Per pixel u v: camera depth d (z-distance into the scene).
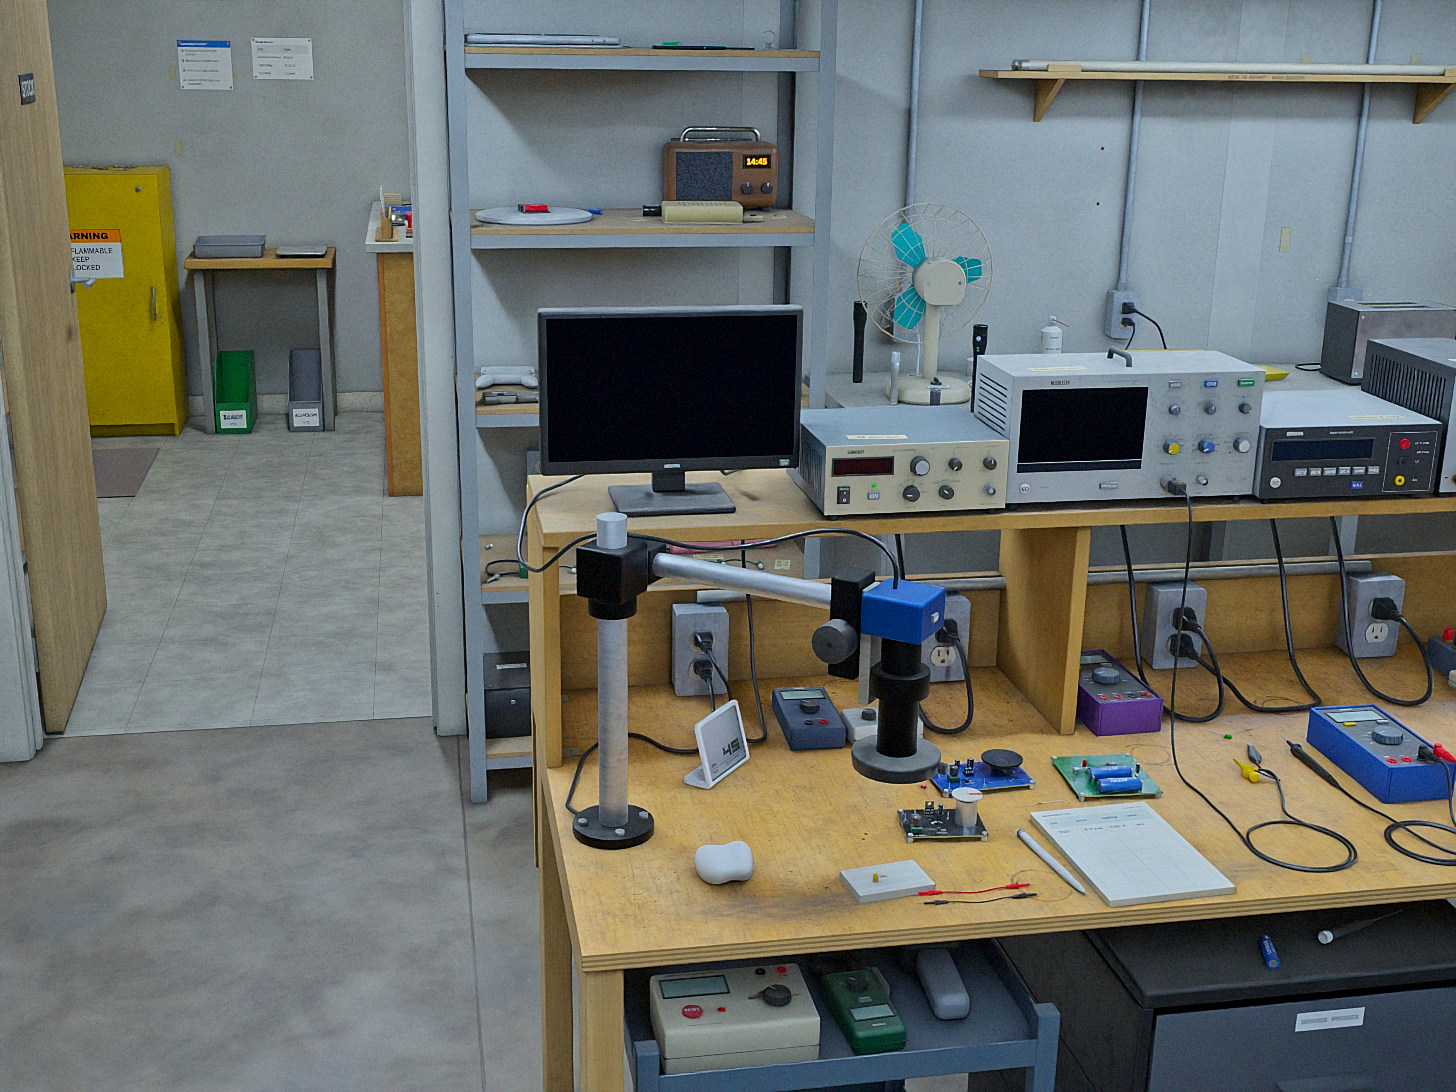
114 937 3.214
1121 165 4.039
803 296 3.992
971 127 3.944
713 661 2.090
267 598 5.114
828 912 1.658
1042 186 4.019
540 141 3.773
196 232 7.234
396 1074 2.809
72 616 4.335
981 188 3.993
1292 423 2.001
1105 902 1.683
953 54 3.885
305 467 6.623
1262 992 1.771
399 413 6.145
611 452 1.938
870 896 1.677
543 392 1.903
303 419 7.176
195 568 5.383
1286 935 1.860
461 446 3.542
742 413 1.953
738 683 2.233
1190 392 1.959
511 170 3.780
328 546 5.630
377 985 3.068
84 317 6.858
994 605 2.279
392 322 6.042
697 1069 1.756
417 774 3.932
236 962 3.136
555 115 3.762
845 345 4.047
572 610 2.170
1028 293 4.093
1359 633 2.343
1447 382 2.018
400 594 5.169
